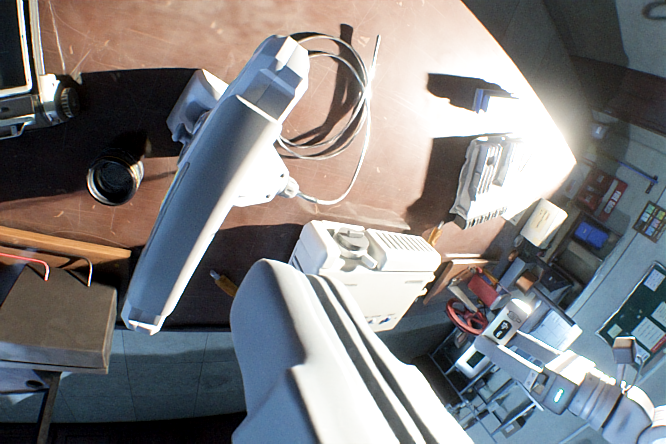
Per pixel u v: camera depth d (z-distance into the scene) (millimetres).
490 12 1341
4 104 159
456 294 770
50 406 587
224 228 399
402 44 360
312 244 404
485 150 523
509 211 775
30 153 219
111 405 1738
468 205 584
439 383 3618
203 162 90
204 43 260
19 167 218
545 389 253
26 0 136
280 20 281
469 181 567
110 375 1562
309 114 364
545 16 1522
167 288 108
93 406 1652
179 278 108
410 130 451
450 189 584
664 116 1599
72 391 1470
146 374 1717
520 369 285
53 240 266
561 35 1678
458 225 629
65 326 227
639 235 2276
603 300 2510
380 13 321
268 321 52
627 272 2334
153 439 1912
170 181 326
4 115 162
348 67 349
